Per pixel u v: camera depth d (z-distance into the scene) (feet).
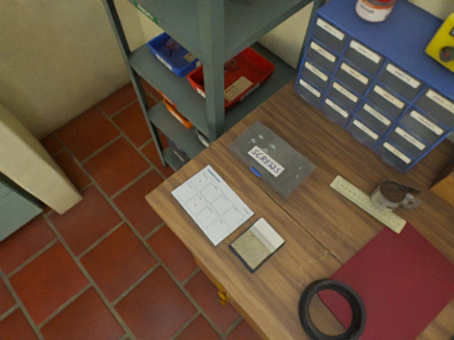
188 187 2.234
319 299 1.919
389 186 2.164
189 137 3.903
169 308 4.332
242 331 4.203
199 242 2.076
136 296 4.401
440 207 2.171
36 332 4.218
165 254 4.651
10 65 4.347
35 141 4.818
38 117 5.206
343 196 2.211
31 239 4.760
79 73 5.188
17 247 4.709
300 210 2.168
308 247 2.057
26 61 4.461
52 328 4.232
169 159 4.969
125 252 4.667
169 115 4.049
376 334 1.823
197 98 3.007
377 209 2.141
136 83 3.507
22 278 4.515
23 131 4.310
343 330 1.845
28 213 4.514
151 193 2.229
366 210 2.148
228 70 3.141
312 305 1.905
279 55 3.262
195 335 4.187
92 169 5.270
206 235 2.085
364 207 2.158
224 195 2.206
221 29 1.804
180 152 4.492
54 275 4.531
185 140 3.885
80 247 4.704
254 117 2.508
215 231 2.094
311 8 2.610
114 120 5.698
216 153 2.367
